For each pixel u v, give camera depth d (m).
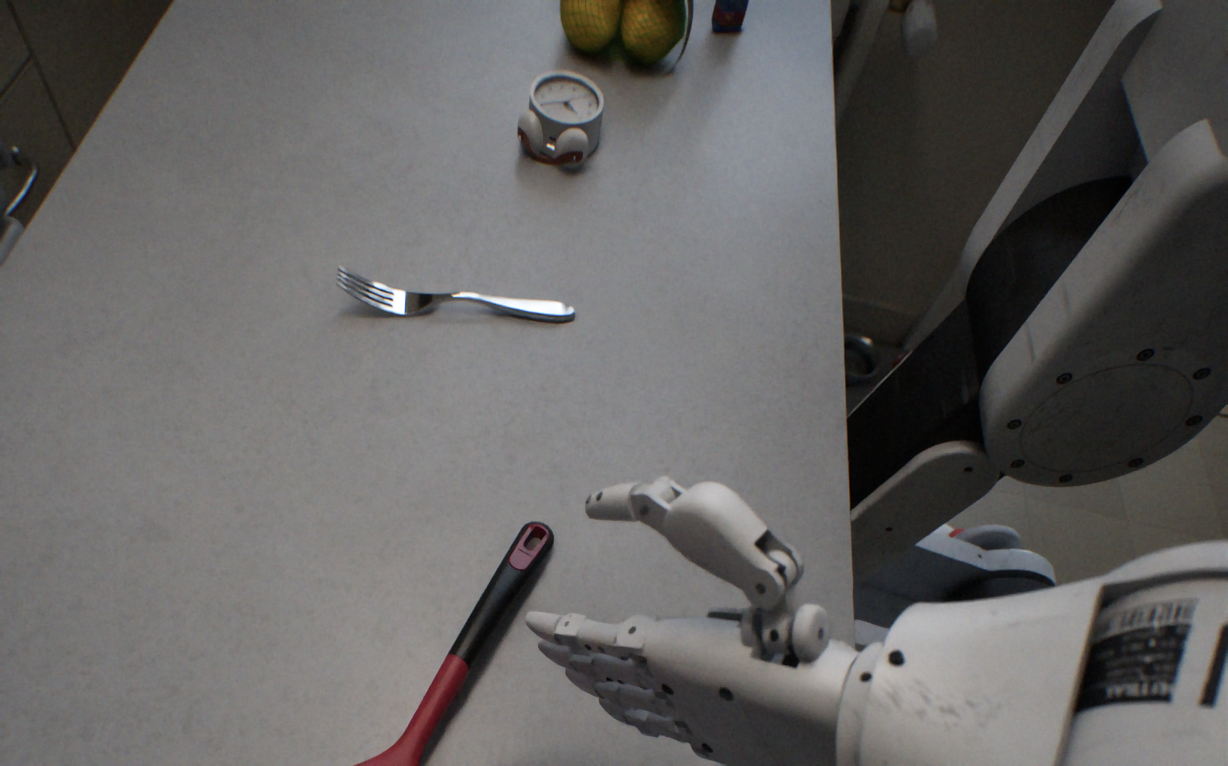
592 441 0.567
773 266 0.669
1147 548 1.626
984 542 1.013
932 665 0.215
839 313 0.654
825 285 0.666
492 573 0.511
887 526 0.741
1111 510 1.660
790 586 0.247
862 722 0.230
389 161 0.671
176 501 0.507
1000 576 0.995
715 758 0.323
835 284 0.668
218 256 0.602
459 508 0.529
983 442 0.643
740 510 0.246
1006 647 0.206
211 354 0.561
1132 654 0.185
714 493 0.249
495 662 0.484
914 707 0.210
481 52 0.753
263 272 0.600
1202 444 1.775
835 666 0.243
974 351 0.616
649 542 0.535
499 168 0.683
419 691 0.471
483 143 0.695
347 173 0.659
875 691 0.218
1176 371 0.503
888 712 0.214
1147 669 0.179
